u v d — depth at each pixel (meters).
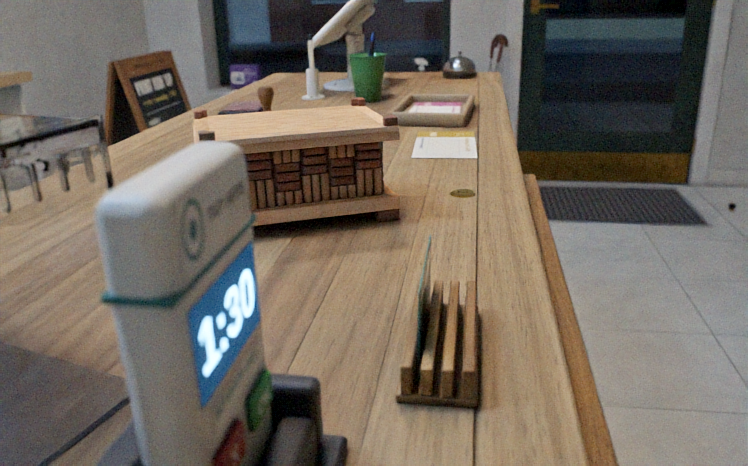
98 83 3.402
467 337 0.361
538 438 0.313
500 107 1.163
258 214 0.575
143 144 0.954
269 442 0.278
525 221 0.602
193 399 0.201
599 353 2.045
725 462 1.557
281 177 0.577
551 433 0.317
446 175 0.755
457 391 0.342
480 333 0.411
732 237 2.931
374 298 0.461
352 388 0.358
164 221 0.179
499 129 0.986
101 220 0.178
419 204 0.657
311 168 0.581
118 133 3.066
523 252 0.533
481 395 0.348
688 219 3.155
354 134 0.572
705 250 2.799
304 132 0.563
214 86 4.069
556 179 3.812
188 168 0.204
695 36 3.414
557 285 0.913
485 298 0.456
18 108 2.212
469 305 0.397
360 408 0.340
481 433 0.318
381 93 1.260
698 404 1.779
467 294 0.411
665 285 2.488
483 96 1.282
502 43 3.374
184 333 0.193
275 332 0.419
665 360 1.994
